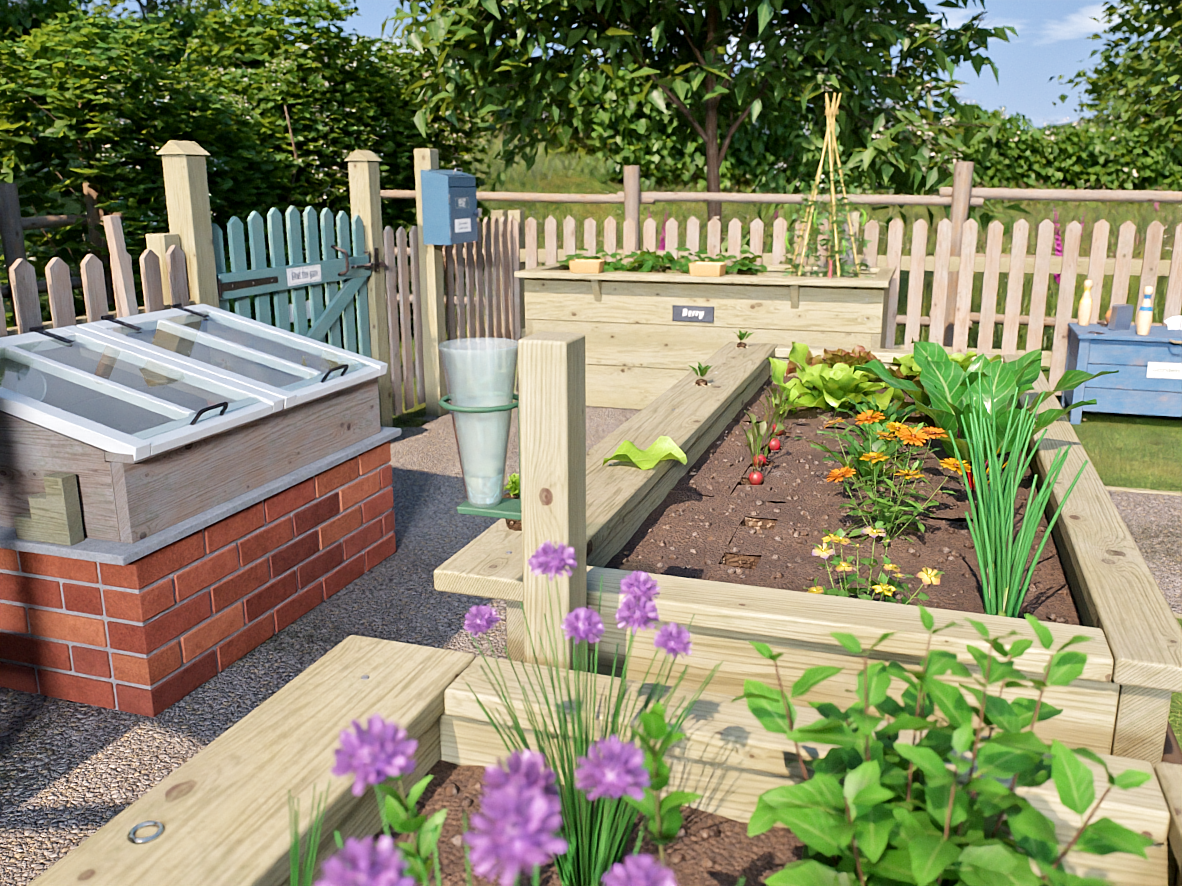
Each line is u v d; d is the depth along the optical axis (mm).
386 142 7474
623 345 5115
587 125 18240
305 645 2560
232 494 2436
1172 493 3748
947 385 1858
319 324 4168
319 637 2605
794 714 658
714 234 5603
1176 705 2242
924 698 666
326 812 738
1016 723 641
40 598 2235
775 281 4709
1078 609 1261
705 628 1112
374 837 829
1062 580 1359
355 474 2928
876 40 7115
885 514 1520
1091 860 764
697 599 1101
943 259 5250
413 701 885
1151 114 8810
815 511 1644
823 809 635
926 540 1508
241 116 6032
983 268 5215
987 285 5211
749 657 1103
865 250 5365
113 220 2896
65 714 2232
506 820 358
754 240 5540
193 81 5747
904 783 697
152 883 656
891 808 603
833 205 4854
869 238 5344
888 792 564
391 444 4522
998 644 685
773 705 667
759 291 4828
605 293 5080
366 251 4440
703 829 838
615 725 798
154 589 2180
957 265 5252
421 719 875
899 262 5323
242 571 2467
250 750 810
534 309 5225
